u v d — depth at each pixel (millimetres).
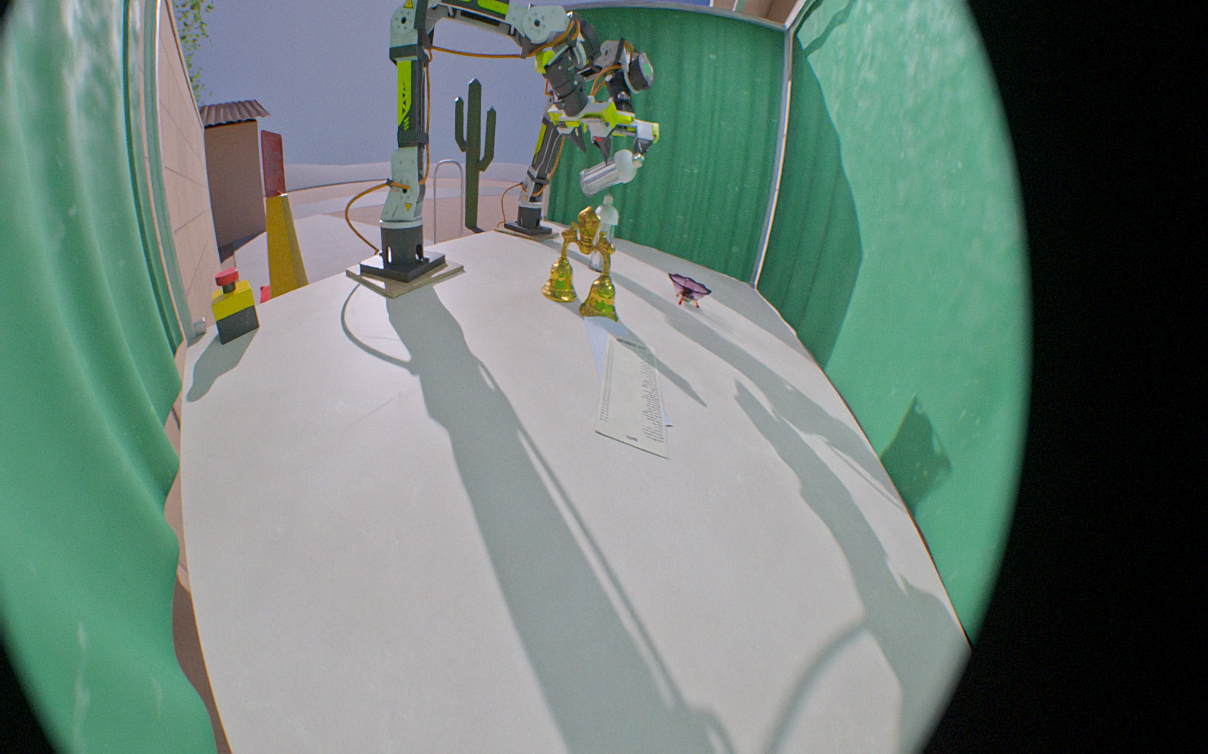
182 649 106
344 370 282
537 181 879
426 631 111
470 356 323
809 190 437
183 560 191
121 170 102
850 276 262
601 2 824
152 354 158
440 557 145
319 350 308
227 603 87
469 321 395
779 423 226
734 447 208
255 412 211
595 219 406
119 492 56
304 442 197
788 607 83
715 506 162
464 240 828
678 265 875
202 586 86
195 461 149
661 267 801
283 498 154
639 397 273
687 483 184
